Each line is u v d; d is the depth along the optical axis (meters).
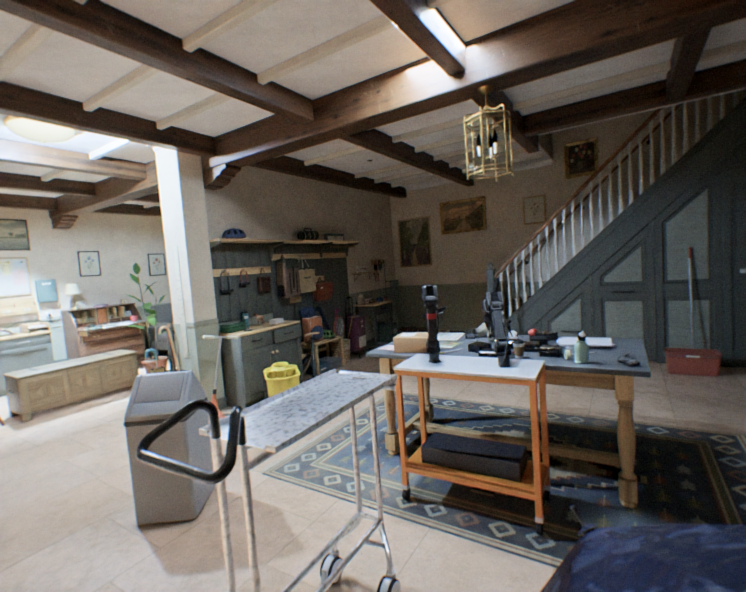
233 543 2.125
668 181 4.551
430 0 2.102
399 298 7.842
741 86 3.243
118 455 3.326
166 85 2.889
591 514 2.132
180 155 3.975
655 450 2.743
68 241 6.551
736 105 4.196
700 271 4.478
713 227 4.378
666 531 1.075
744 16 2.043
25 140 3.738
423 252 7.455
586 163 5.901
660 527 1.115
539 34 2.371
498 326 2.245
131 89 2.909
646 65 3.151
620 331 4.948
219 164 4.035
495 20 2.396
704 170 4.374
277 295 5.167
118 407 4.622
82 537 2.273
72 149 4.077
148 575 1.940
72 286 6.362
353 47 2.574
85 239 6.758
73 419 4.320
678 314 4.622
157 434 1.148
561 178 6.112
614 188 5.757
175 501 2.326
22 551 2.190
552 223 6.239
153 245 7.728
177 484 2.320
